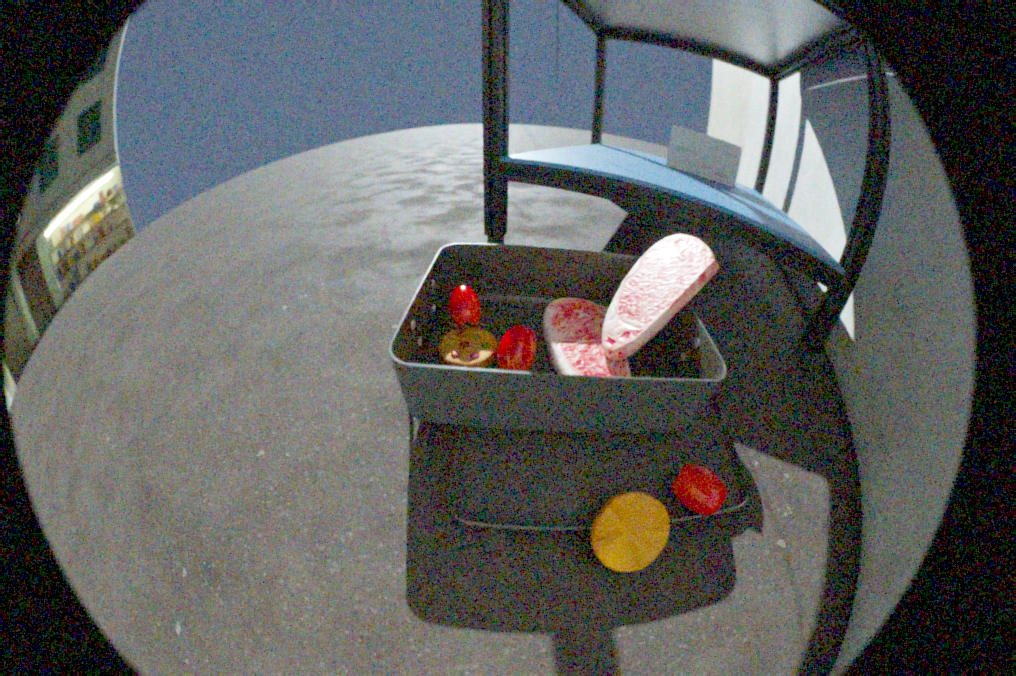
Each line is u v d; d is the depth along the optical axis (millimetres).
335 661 149
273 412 383
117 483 199
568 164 562
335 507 288
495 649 180
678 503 277
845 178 330
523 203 1110
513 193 1233
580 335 439
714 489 236
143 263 1227
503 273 519
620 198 541
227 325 552
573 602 215
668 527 239
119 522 149
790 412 354
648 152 4670
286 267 756
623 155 891
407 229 907
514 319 508
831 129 327
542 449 346
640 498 256
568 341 430
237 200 2152
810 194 573
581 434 360
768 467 291
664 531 237
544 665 164
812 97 368
